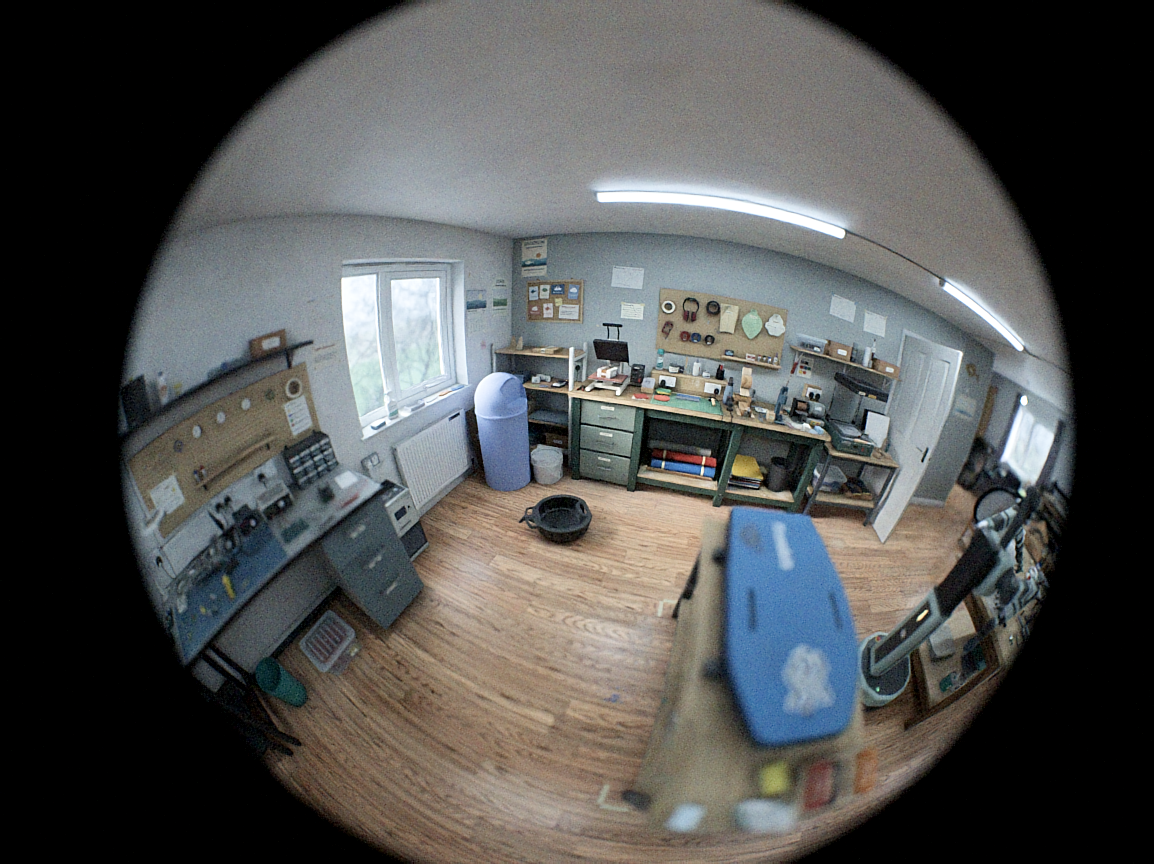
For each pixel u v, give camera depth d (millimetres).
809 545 957
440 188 1073
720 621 804
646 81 368
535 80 364
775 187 874
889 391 2103
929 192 266
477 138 654
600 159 929
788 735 325
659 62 277
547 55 259
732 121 484
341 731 498
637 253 2465
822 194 751
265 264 629
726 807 213
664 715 844
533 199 1485
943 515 1991
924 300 1384
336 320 1223
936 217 353
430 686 993
